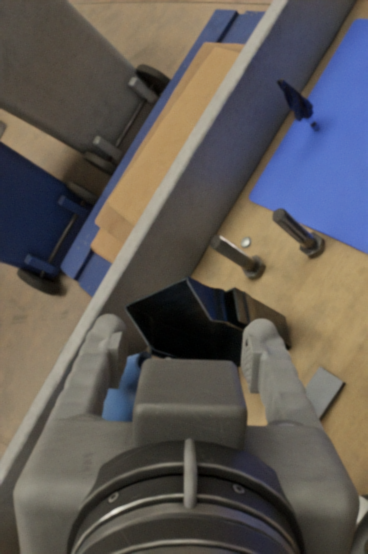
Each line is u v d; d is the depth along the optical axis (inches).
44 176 74.43
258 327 11.14
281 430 6.29
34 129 109.54
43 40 64.25
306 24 16.90
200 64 68.50
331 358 14.48
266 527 4.45
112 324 11.13
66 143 81.78
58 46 66.03
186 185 16.84
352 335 14.29
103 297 16.92
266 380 9.49
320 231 15.86
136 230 16.92
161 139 68.08
